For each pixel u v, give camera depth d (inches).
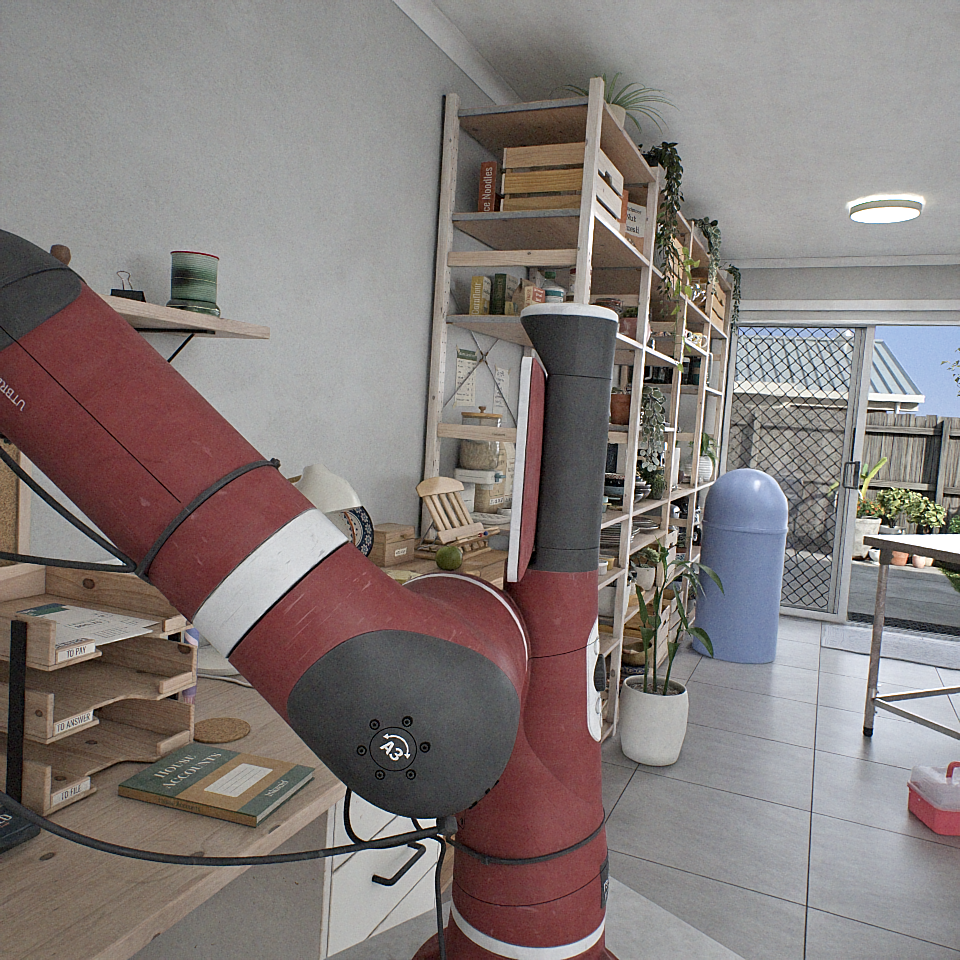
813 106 115.50
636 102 110.05
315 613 18.75
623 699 122.11
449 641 20.00
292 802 43.21
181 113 62.85
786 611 224.29
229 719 53.24
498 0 91.44
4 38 49.81
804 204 164.39
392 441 97.20
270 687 19.12
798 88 109.82
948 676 177.31
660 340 158.38
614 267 126.93
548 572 25.96
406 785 18.95
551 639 26.09
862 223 176.46
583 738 26.65
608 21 94.61
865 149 131.45
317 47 77.51
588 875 26.43
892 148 130.39
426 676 19.07
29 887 34.80
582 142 98.78
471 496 109.79
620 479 136.92
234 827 40.39
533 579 26.11
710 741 131.23
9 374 19.35
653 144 134.51
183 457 19.17
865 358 213.65
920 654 193.01
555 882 25.85
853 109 115.84
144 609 49.98
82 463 19.10
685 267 139.71
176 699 49.82
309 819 43.18
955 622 231.19
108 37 56.41
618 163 115.93
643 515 194.40
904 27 92.48
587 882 26.38
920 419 352.09
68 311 20.12
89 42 55.10
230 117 67.69
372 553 84.28
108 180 57.30
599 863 26.90
